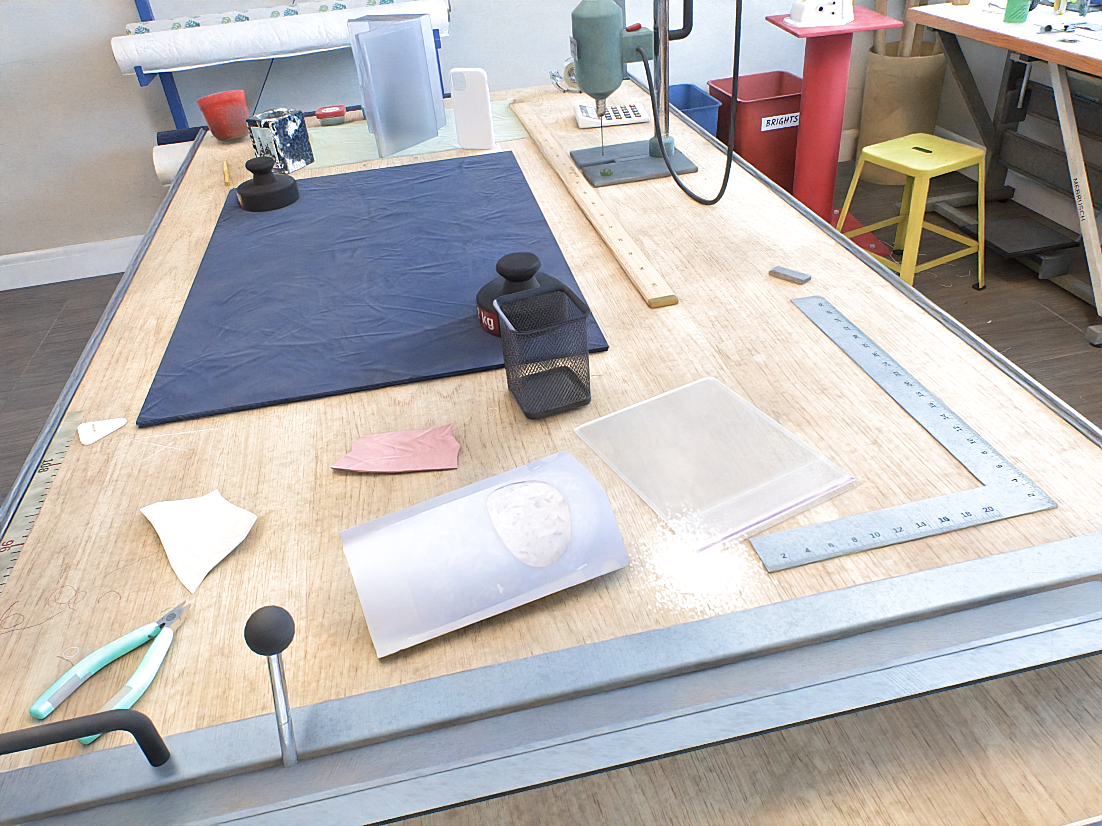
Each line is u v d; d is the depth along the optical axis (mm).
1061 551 586
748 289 1030
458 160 1521
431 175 1464
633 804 499
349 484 775
